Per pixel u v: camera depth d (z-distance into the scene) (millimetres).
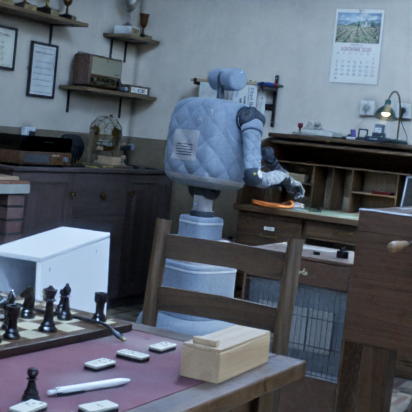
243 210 4932
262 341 1455
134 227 5586
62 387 1191
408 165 4957
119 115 5994
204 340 1337
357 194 5054
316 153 5208
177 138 4582
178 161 4568
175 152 4591
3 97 5026
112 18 5808
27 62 5162
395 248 2529
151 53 6033
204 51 5827
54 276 2971
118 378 1302
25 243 3065
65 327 1529
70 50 5483
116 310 5489
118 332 1538
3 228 4360
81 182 5073
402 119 5170
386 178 5056
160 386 1282
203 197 4619
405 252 2753
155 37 6016
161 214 5840
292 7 5512
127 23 5767
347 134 5340
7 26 4960
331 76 5379
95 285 3277
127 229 5520
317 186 5137
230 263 2029
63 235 3243
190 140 4509
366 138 4954
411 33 5138
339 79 5353
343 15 5341
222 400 1266
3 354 1343
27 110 5213
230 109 4469
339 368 3087
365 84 5281
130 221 5550
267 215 4812
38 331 1479
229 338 1400
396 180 5027
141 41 5849
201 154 4449
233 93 5524
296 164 5333
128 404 1181
